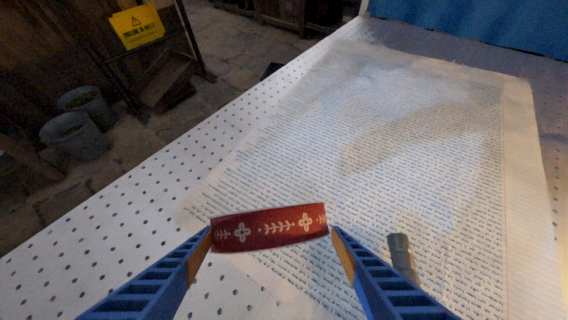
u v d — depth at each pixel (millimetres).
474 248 288
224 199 343
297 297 259
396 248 265
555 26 549
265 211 142
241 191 351
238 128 443
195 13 3306
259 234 138
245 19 3109
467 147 395
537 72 539
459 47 628
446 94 494
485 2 591
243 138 425
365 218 318
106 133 1715
